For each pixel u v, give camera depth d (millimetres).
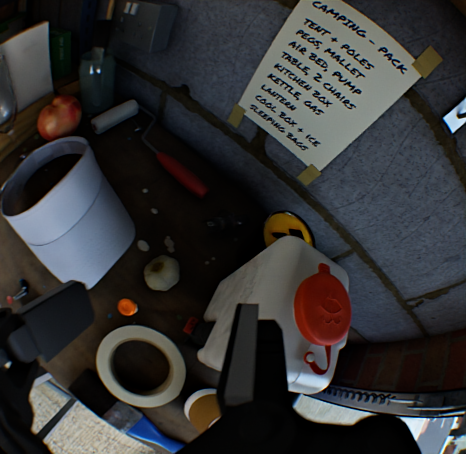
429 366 267
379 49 121
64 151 249
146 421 152
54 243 171
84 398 132
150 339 202
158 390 180
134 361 198
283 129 258
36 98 205
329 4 110
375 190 239
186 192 333
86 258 195
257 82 227
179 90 297
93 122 280
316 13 126
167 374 207
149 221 288
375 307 395
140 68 295
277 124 257
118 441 498
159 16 171
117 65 311
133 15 174
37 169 228
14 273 159
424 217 210
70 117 235
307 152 262
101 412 131
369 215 269
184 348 233
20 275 164
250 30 177
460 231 175
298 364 109
